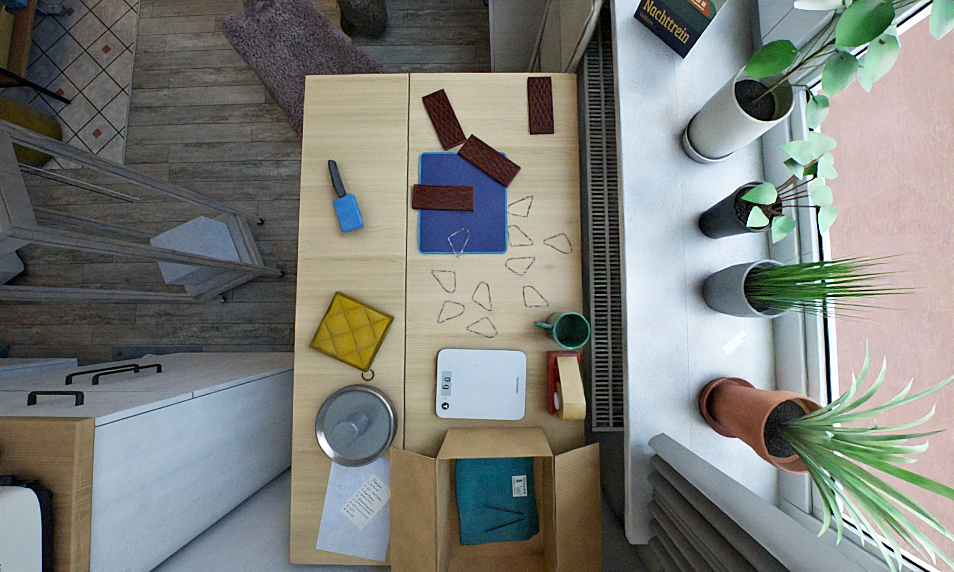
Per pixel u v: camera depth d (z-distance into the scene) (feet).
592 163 2.086
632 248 1.357
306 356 1.761
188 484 1.881
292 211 4.273
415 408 1.742
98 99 4.349
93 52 4.389
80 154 2.328
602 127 1.895
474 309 1.771
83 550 1.365
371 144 1.824
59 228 4.267
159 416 1.721
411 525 1.430
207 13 4.433
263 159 4.312
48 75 4.372
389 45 4.401
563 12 1.964
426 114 1.832
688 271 1.352
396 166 1.816
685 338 1.337
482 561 1.655
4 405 1.620
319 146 1.826
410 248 1.790
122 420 1.544
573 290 1.776
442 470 1.512
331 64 3.407
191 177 4.301
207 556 1.803
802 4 0.821
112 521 1.492
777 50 0.906
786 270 1.008
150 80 4.379
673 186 1.372
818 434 0.857
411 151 1.820
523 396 1.687
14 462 1.344
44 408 1.577
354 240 1.794
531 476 1.656
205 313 4.200
